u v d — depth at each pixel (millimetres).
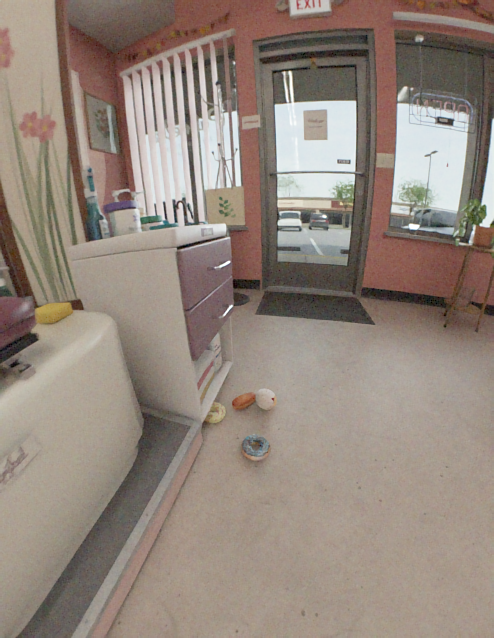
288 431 737
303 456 645
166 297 511
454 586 254
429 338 1183
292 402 856
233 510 521
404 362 1000
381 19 693
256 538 453
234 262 2161
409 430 656
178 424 664
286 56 1105
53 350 314
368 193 1474
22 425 233
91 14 795
